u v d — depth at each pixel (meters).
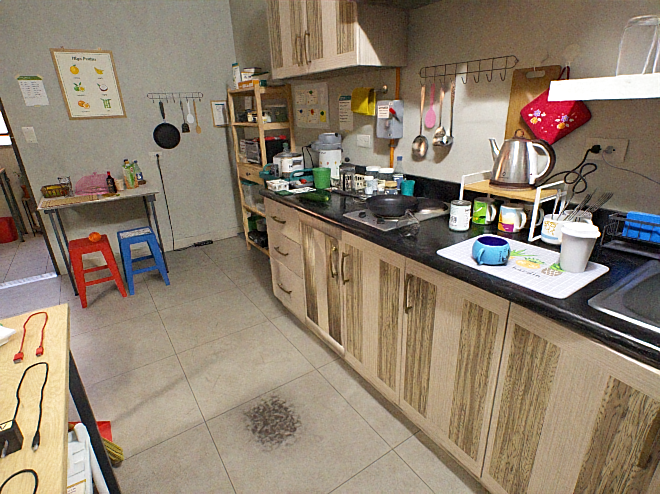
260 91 2.691
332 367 1.967
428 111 1.748
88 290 2.937
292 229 2.040
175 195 3.596
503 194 1.318
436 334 1.264
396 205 1.688
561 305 0.873
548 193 1.289
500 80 1.443
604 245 1.175
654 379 0.720
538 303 0.900
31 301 2.797
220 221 3.929
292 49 2.072
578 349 0.847
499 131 1.494
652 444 0.714
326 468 1.420
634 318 0.801
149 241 2.814
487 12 1.424
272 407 1.719
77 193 2.982
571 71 1.235
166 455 1.500
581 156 1.268
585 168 1.267
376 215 1.603
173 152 3.475
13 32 2.651
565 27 1.220
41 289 2.985
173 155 3.482
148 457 1.495
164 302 2.706
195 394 1.817
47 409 0.703
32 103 2.817
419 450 1.479
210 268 3.256
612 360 0.784
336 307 1.821
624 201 1.195
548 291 0.932
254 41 3.130
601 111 1.191
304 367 1.975
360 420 1.630
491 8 1.407
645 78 0.911
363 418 1.640
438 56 1.652
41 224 3.062
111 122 3.134
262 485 1.366
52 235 3.130
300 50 2.006
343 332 1.821
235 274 3.118
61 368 0.815
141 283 3.021
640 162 1.137
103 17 2.907
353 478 1.378
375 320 1.558
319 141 2.238
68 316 1.044
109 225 3.350
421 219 1.535
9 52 2.669
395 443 1.513
